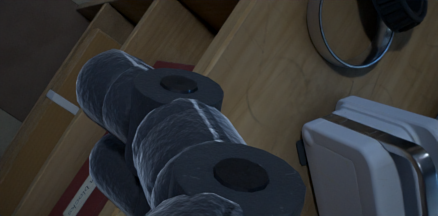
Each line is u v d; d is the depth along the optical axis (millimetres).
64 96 837
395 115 338
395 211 324
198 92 84
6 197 811
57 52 1162
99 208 503
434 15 460
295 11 385
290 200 60
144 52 646
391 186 319
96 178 107
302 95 398
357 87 425
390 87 444
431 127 306
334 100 415
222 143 69
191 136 70
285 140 397
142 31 641
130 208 102
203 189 58
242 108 374
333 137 346
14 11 1101
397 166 317
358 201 341
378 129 337
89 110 92
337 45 408
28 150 820
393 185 319
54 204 616
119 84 87
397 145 304
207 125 73
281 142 395
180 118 74
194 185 59
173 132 72
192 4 644
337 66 411
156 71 89
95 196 536
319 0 375
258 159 67
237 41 365
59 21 1154
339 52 410
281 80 387
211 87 87
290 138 399
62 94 835
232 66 366
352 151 326
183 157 64
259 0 369
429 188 289
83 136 623
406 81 453
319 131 364
